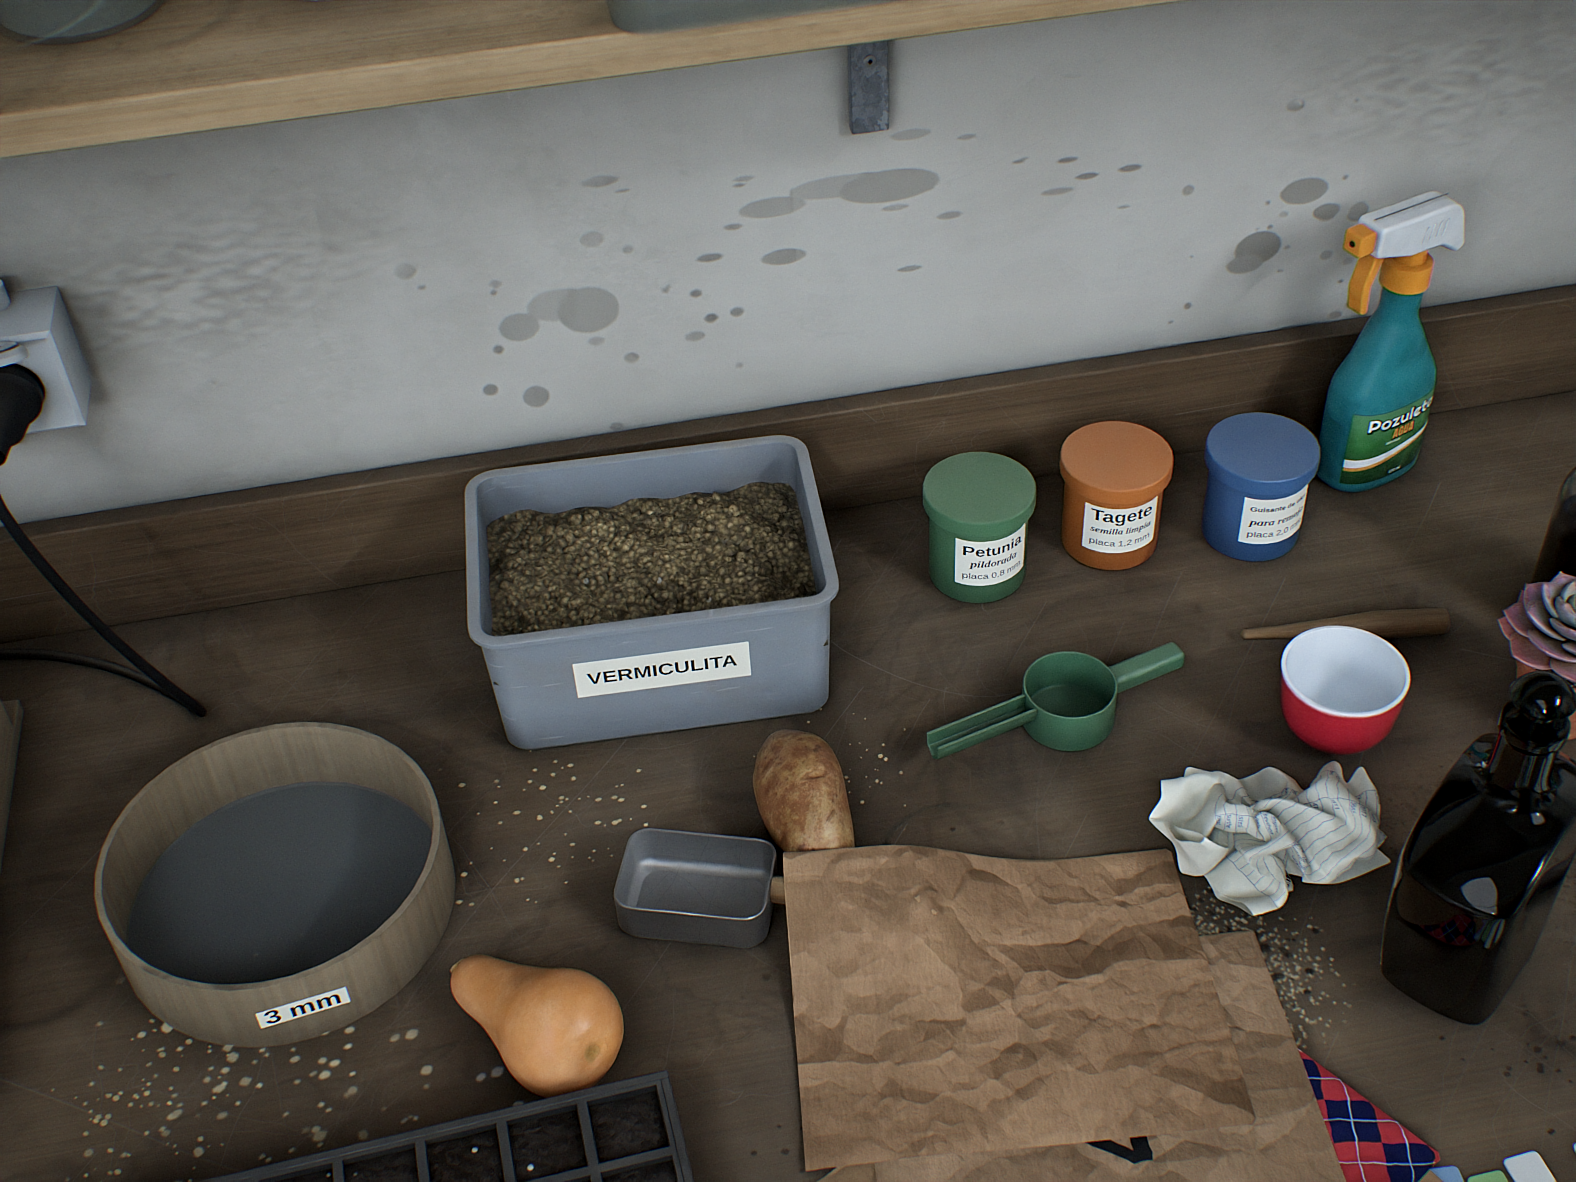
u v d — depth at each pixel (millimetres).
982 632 1292
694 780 1206
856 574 1340
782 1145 1014
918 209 1258
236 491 1296
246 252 1184
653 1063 1054
